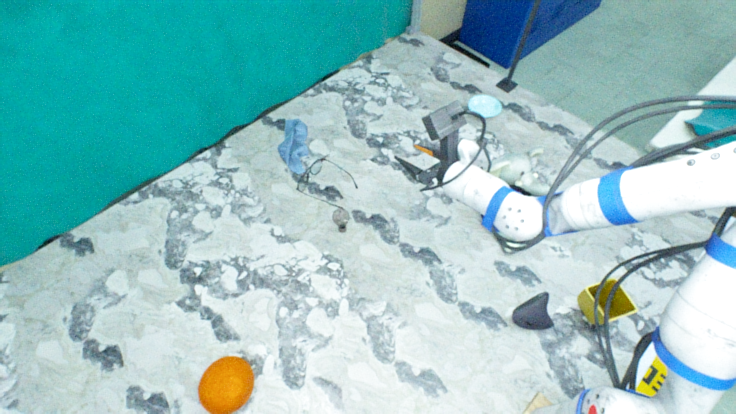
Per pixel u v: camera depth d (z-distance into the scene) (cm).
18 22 72.6
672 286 95.9
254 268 99.7
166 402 82.3
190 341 89.4
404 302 94.2
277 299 94.9
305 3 116.5
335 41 134.8
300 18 118.9
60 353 88.2
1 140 82.6
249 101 124.4
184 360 87.1
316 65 135.9
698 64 267.3
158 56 94.5
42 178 93.1
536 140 123.9
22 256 101.1
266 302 94.5
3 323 92.2
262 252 102.2
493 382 84.0
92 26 81.9
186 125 113.8
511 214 56.3
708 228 105.1
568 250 101.7
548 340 88.8
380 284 96.9
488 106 132.5
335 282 97.3
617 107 243.9
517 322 88.4
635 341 88.5
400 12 148.4
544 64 268.9
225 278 98.2
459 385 83.7
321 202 111.1
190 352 88.1
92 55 85.1
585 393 59.3
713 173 38.3
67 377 85.3
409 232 105.2
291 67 127.6
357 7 133.2
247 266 100.0
